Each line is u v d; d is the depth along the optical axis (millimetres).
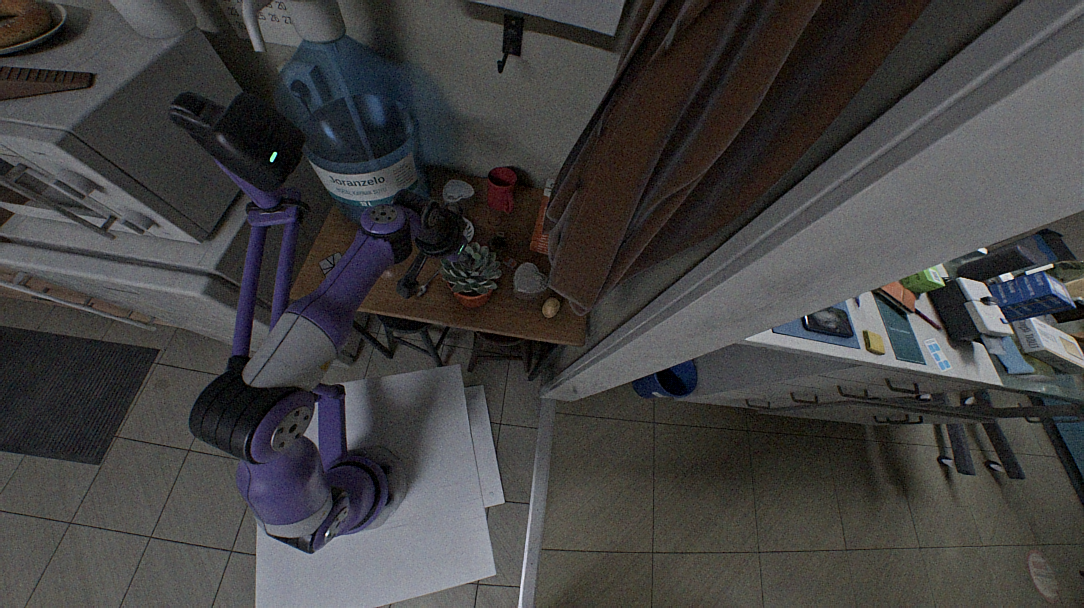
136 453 1031
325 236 740
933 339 686
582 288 493
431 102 692
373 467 455
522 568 1124
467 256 488
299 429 214
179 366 1178
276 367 199
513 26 526
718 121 216
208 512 1009
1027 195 157
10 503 895
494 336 1026
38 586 832
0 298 1134
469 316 723
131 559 910
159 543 943
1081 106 113
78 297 838
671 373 1437
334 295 239
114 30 427
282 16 527
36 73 347
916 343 668
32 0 386
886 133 163
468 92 662
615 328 626
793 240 232
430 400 602
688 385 1291
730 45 212
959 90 130
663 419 1456
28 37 375
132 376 1123
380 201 664
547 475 1277
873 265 244
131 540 930
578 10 407
